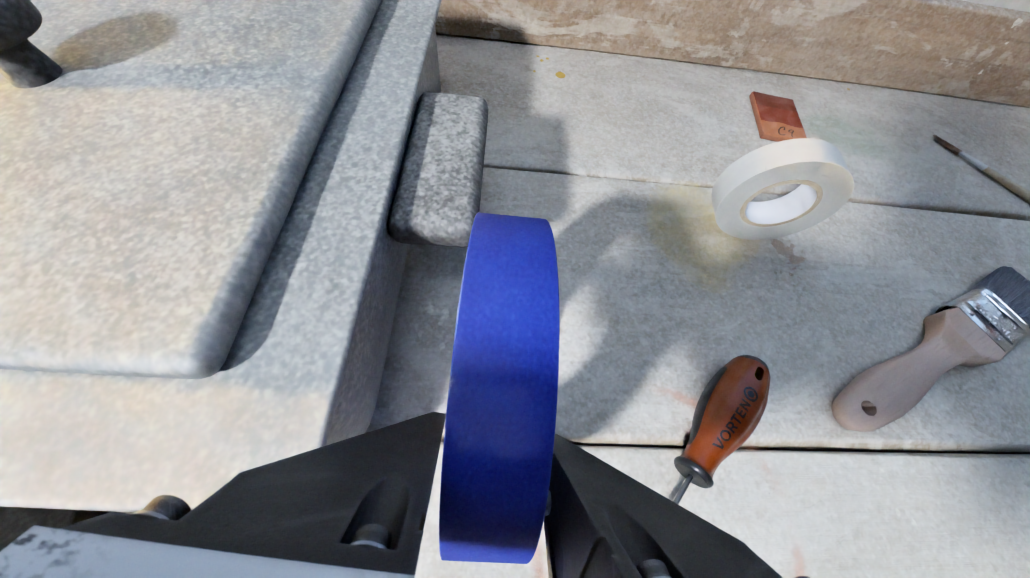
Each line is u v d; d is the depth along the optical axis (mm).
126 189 119
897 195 296
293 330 113
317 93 153
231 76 153
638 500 76
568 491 78
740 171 213
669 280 232
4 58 130
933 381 200
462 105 191
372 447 75
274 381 105
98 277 103
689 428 187
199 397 101
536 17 332
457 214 155
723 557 61
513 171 266
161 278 105
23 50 133
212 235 114
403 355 192
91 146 127
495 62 334
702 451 162
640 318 216
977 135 356
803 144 197
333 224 135
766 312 227
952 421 202
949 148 334
